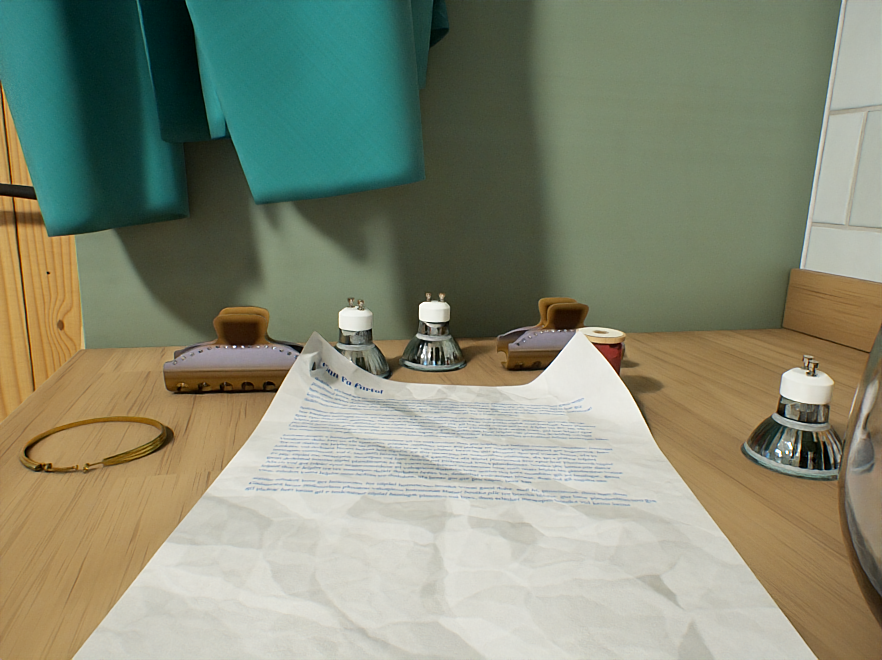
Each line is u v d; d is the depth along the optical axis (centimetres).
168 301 49.9
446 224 54.1
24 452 30.2
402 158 39.9
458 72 51.6
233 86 37.8
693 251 60.7
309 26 38.4
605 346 38.8
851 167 58.7
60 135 38.6
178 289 49.9
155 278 49.3
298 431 34.1
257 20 37.7
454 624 19.7
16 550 22.9
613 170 56.8
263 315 40.8
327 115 39.2
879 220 56.1
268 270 51.3
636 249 59.2
